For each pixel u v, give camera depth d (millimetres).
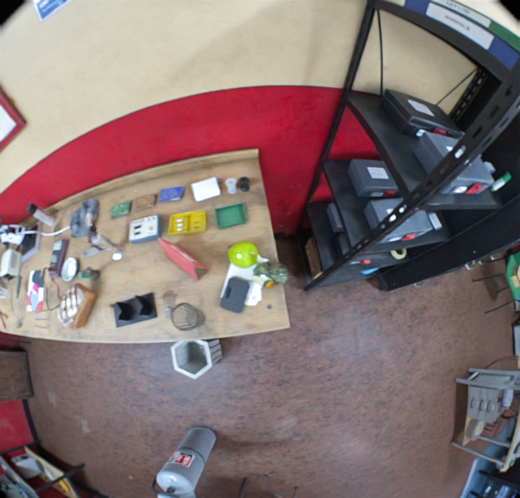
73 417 1026
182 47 306
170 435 1098
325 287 1480
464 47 83
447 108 468
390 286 1328
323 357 1319
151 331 548
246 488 948
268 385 1259
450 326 1347
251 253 572
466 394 1097
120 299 576
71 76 238
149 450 1028
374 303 1438
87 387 1160
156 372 1263
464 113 444
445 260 792
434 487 702
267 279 533
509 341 1204
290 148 736
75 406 1073
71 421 1004
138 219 668
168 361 1295
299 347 1345
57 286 563
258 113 563
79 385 1155
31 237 620
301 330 1383
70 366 1203
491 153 392
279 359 1319
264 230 653
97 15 121
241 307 561
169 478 548
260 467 1030
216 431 1134
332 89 484
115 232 653
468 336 1299
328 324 1394
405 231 625
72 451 859
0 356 725
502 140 314
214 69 391
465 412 1024
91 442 962
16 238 522
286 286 1482
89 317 550
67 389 1120
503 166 354
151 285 593
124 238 644
